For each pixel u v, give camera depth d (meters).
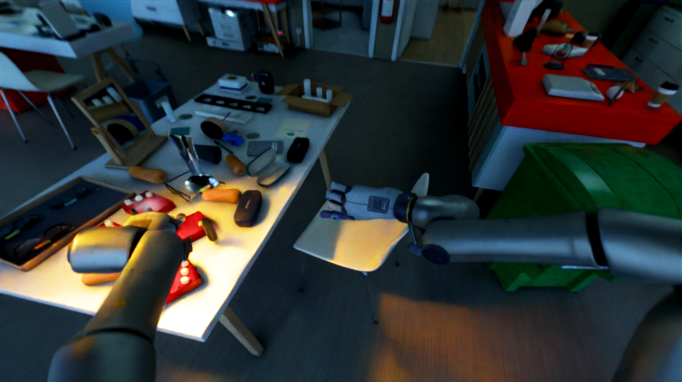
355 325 1.513
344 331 1.490
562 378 1.402
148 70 3.653
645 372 0.336
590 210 1.135
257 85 1.854
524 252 0.385
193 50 4.230
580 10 3.572
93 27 2.310
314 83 1.745
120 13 3.143
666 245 0.301
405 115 3.192
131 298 0.356
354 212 0.582
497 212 1.699
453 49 4.856
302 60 4.225
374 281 1.697
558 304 1.663
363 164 2.515
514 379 1.385
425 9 4.911
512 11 2.342
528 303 1.655
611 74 1.750
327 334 1.476
